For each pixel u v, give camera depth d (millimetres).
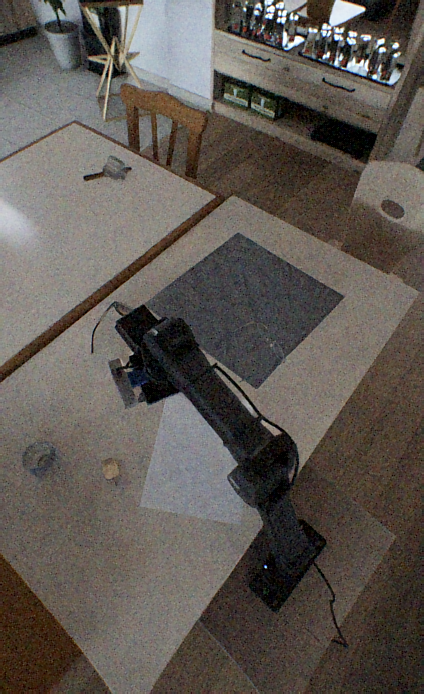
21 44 3742
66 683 1242
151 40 3101
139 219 1289
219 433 562
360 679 1258
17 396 957
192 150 1551
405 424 1724
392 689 1254
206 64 2879
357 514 903
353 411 1754
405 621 1337
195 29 2747
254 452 535
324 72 2363
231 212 1334
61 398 956
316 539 865
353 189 2609
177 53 2972
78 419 928
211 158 2772
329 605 805
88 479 854
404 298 1141
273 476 587
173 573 761
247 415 557
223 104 2998
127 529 802
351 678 1258
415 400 1787
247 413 559
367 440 1683
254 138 2918
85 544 785
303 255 1229
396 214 2480
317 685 1246
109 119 3010
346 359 1027
